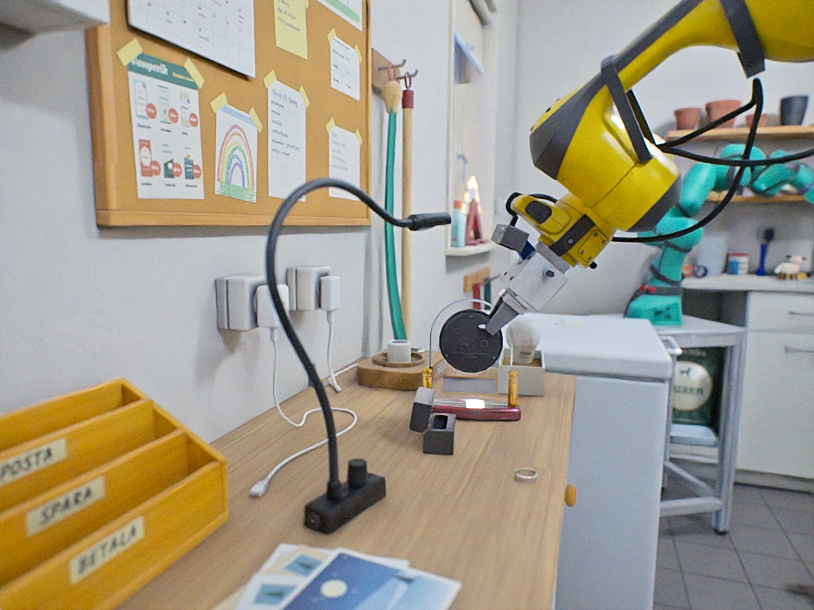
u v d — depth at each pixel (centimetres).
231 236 72.3
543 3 293.6
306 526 50.6
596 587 133.9
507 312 74.5
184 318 64.7
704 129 62.6
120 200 53.6
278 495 56.3
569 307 308.2
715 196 260.5
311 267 86.0
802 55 51.5
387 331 130.1
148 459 46.5
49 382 48.8
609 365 126.7
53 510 38.5
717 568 187.9
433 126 157.8
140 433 50.3
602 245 72.7
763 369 236.5
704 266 249.8
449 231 176.4
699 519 219.2
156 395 61.1
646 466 126.9
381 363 94.9
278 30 78.1
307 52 86.1
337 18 95.2
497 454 66.8
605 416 128.4
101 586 38.2
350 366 103.3
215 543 47.8
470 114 247.2
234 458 65.0
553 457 66.0
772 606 169.3
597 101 60.3
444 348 78.1
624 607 132.3
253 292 69.5
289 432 73.3
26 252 46.2
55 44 47.8
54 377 49.2
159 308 60.8
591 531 132.6
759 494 240.1
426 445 66.5
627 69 58.0
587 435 130.2
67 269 49.9
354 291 110.8
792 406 234.8
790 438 236.5
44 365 48.3
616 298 300.0
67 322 50.2
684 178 209.4
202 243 67.0
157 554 43.1
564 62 293.9
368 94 108.3
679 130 267.7
